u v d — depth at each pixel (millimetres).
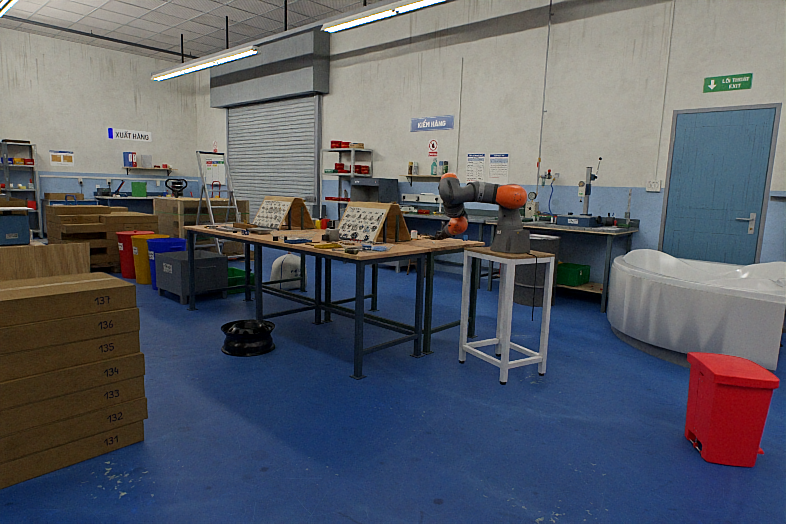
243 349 3543
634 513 1940
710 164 4988
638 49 5341
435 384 3146
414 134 7527
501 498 2008
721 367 2316
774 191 4661
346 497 1983
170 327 4174
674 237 5263
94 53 10321
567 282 5548
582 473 2204
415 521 1854
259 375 3202
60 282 2298
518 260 3077
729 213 4918
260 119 10092
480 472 2187
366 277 6703
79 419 2142
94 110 10447
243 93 9940
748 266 4341
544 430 2588
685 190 5157
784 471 2272
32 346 2012
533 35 6123
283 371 3282
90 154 10492
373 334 4157
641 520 1900
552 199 6139
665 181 5274
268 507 1907
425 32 7226
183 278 4894
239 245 7740
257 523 1816
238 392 2935
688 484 2146
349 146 8072
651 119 5314
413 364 3487
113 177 10854
